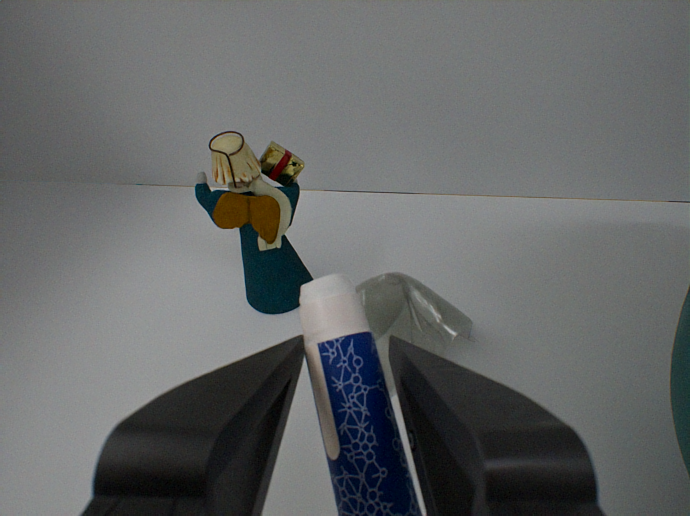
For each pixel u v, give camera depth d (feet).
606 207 1.421
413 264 1.272
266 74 1.396
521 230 1.360
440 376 0.316
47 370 1.068
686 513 0.700
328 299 0.426
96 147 1.779
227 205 0.969
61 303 1.272
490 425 0.231
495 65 1.231
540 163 1.417
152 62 1.451
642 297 1.087
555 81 1.228
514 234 1.347
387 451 0.379
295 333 1.093
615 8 1.078
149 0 1.306
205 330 1.130
